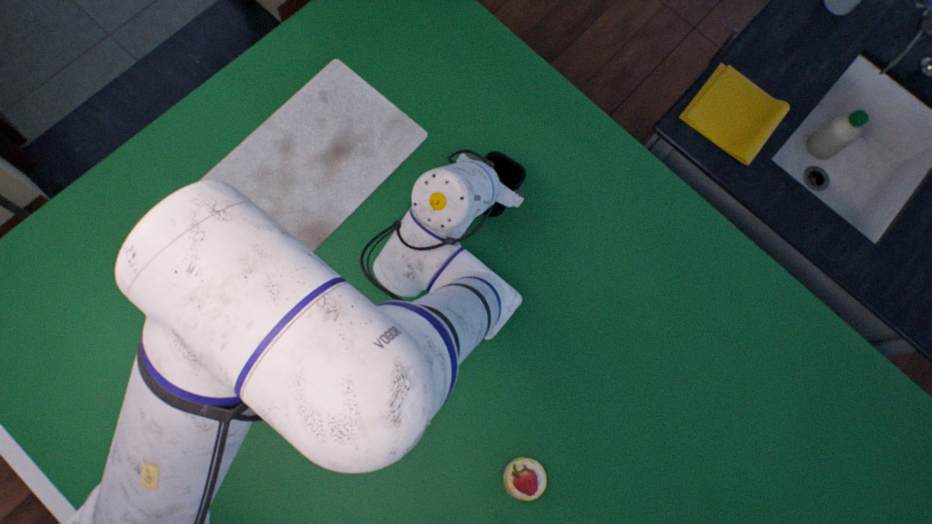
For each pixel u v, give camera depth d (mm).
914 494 1278
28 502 1868
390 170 1365
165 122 1352
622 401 1277
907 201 1496
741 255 1387
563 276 1338
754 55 1550
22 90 2215
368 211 1338
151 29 2323
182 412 590
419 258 1082
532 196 1381
